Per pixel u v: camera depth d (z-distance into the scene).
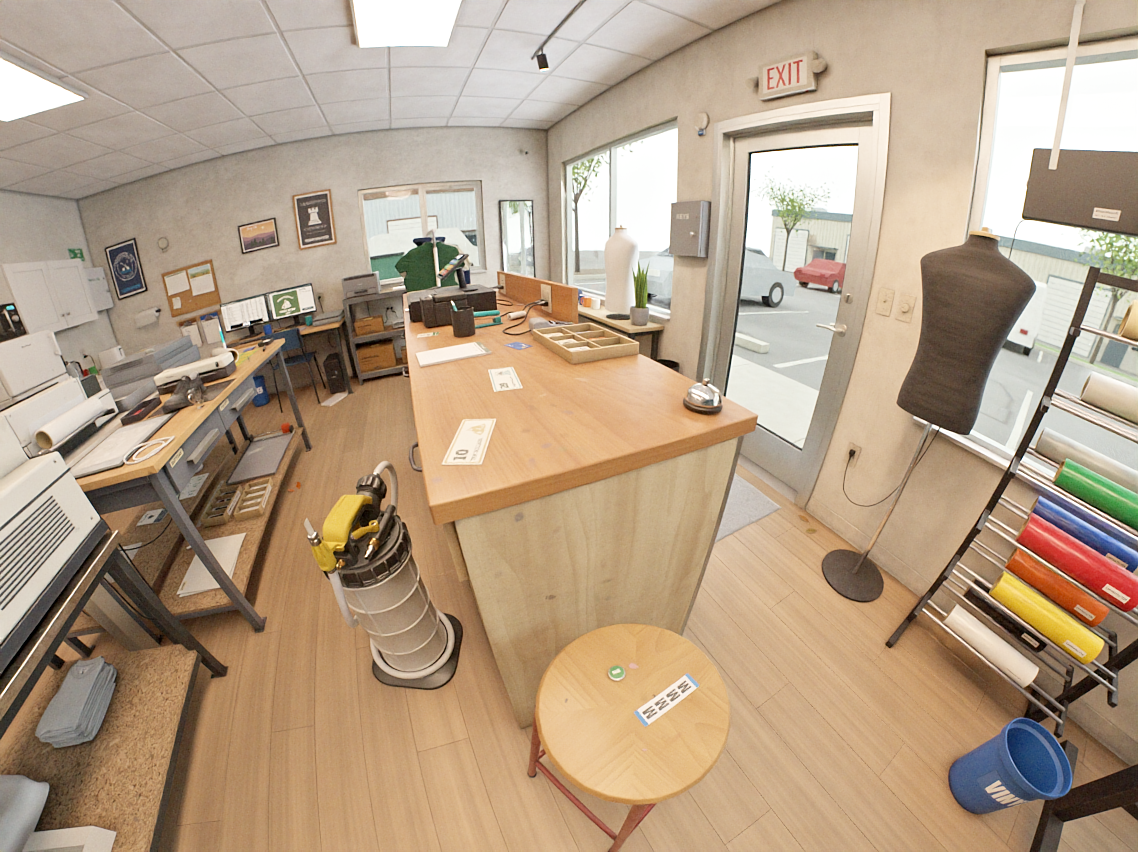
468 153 3.446
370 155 3.034
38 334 1.183
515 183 3.817
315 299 3.457
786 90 1.229
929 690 0.862
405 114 2.673
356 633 1.250
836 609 1.282
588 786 0.408
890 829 0.530
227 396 1.335
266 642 1.134
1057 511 0.643
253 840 0.518
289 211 2.924
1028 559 0.727
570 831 0.696
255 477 1.821
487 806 0.752
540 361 1.019
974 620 0.797
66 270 1.544
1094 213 0.428
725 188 1.878
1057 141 0.444
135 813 0.375
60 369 1.383
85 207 1.743
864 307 1.327
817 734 0.855
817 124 1.255
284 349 2.969
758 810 0.689
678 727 0.483
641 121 2.271
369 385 3.689
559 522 0.609
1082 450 0.563
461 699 1.060
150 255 2.338
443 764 0.854
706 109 1.736
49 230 1.426
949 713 0.761
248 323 3.054
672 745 0.457
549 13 1.360
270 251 3.008
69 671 0.549
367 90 2.011
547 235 4.269
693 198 2.100
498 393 0.824
